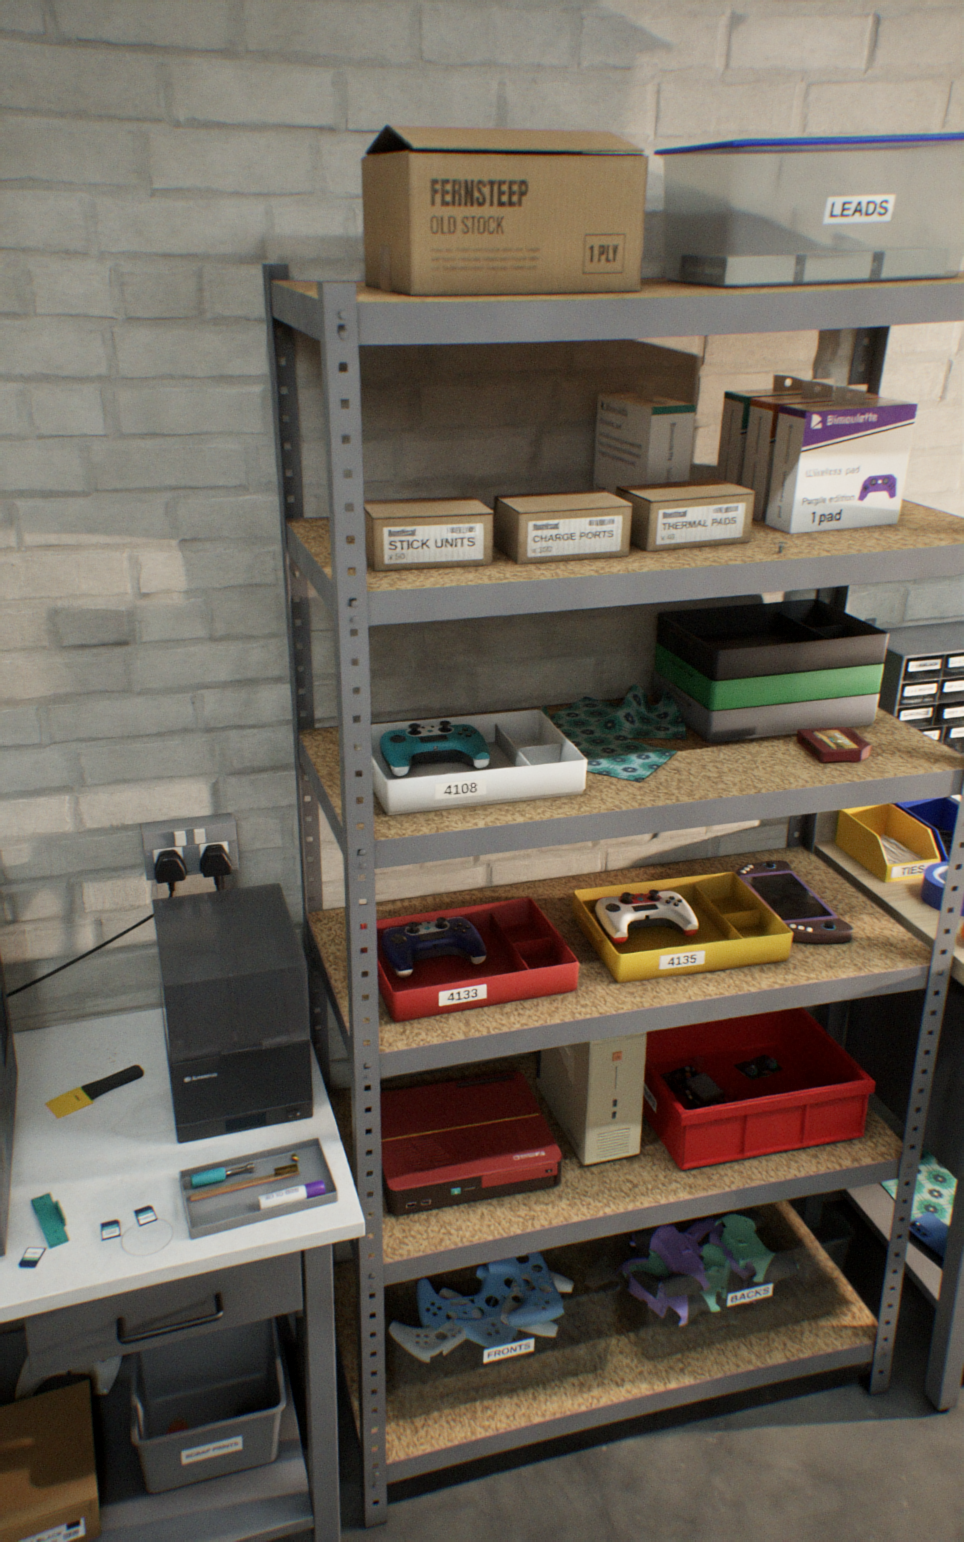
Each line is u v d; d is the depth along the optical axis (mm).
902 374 2150
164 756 2042
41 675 1938
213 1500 2054
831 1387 2456
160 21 1675
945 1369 2368
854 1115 2258
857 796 1906
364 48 1748
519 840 1769
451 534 1661
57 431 1816
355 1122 1882
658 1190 2149
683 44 1860
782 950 2065
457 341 1481
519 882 2331
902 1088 2441
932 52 1966
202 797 2086
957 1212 2258
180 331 1811
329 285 1416
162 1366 2194
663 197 1930
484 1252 2049
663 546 1764
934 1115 2357
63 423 1814
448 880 2285
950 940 2066
